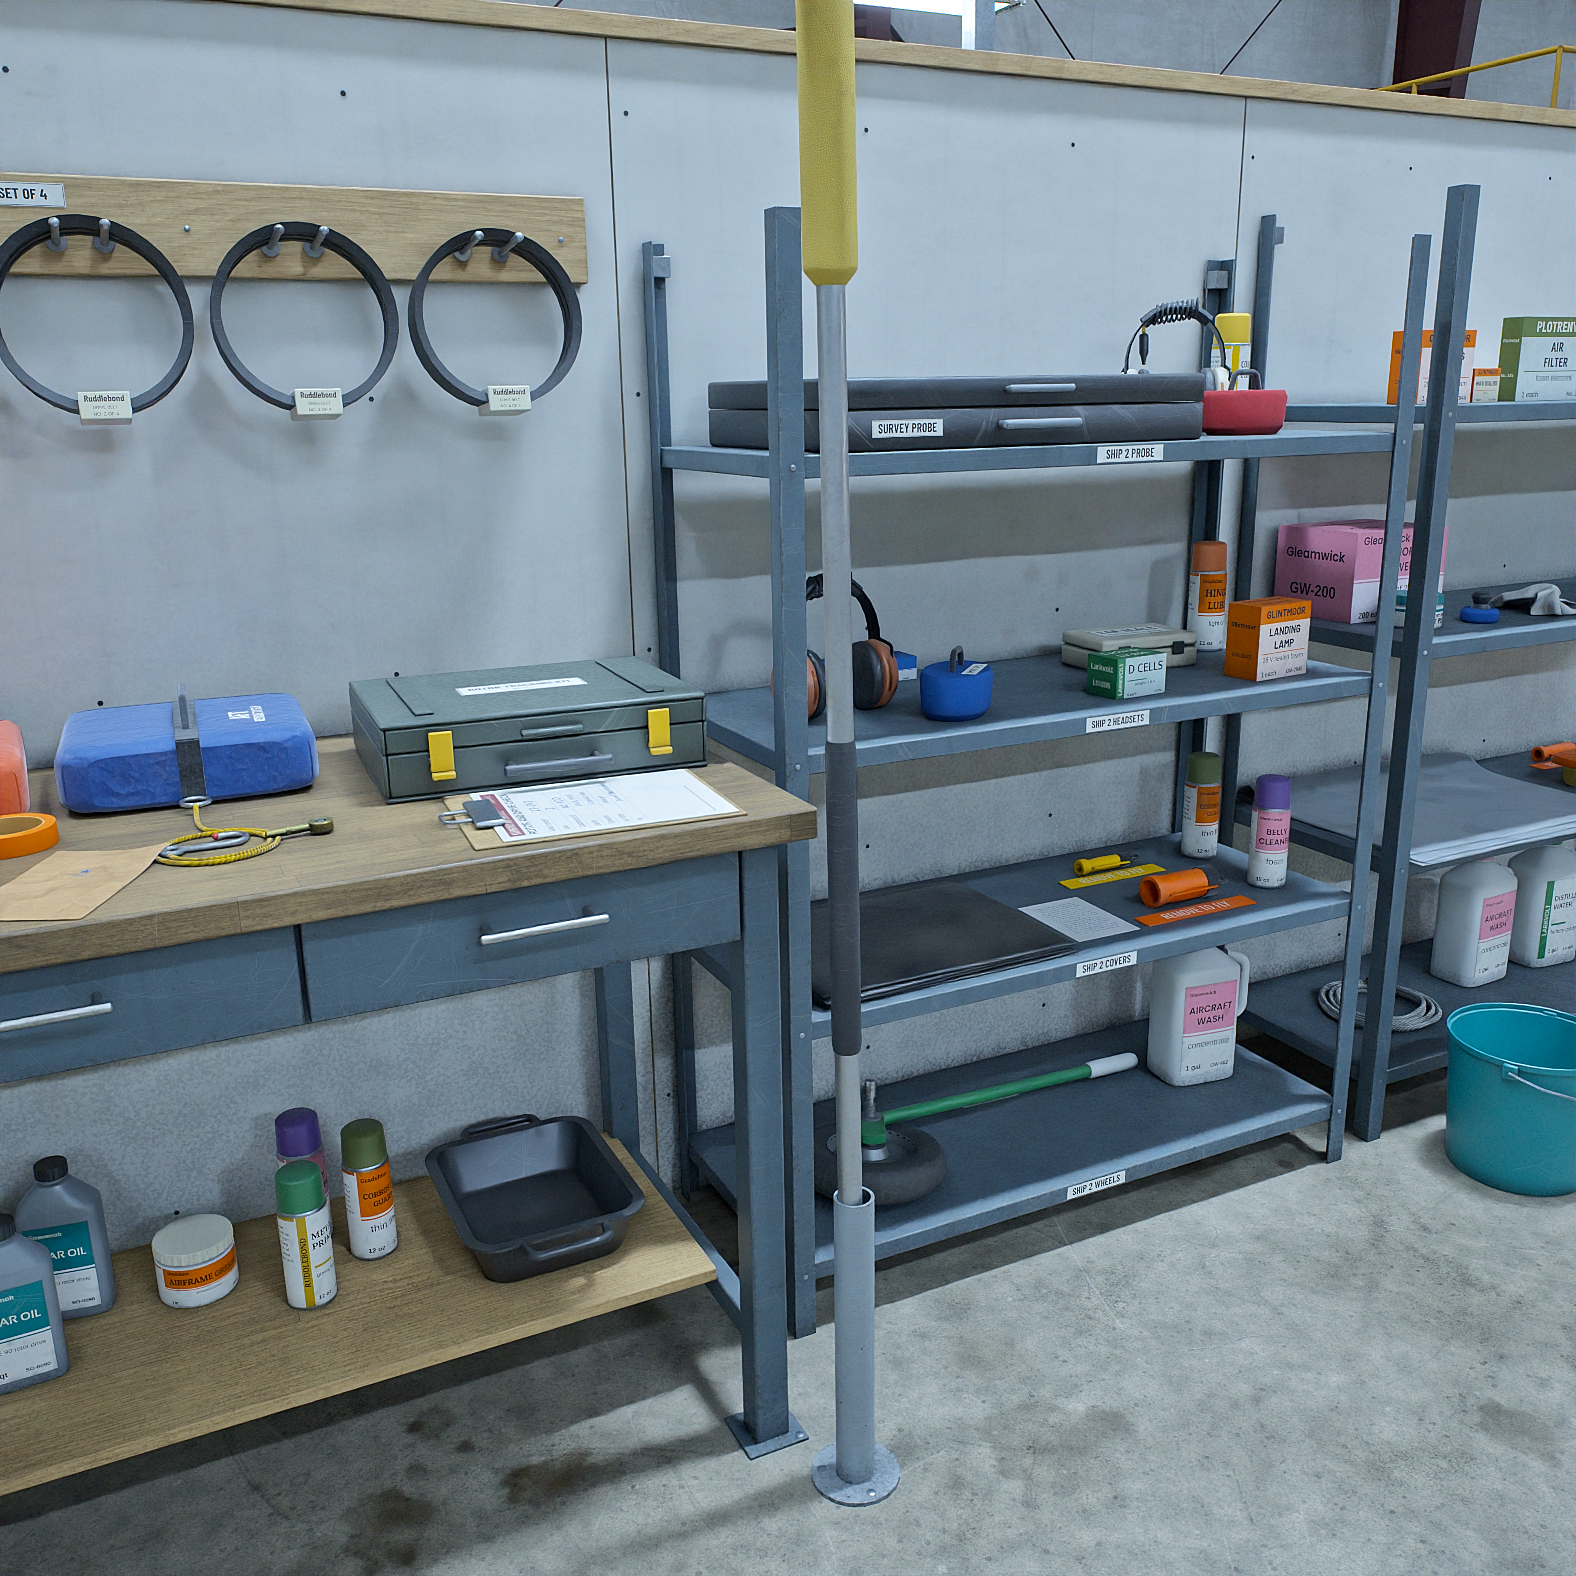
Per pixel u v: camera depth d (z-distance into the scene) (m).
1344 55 13.323
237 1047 2.177
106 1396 1.806
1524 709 3.321
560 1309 1.962
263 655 2.060
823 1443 1.971
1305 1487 1.877
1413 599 2.462
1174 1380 2.083
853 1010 1.706
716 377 2.264
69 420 1.883
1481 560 3.139
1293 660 2.423
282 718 1.843
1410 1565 1.751
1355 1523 1.816
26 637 1.920
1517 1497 1.854
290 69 1.901
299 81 1.909
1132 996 2.983
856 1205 1.785
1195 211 2.592
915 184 2.337
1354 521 2.867
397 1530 1.832
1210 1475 1.901
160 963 1.453
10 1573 1.776
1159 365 2.637
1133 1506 1.850
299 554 2.049
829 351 1.494
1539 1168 2.513
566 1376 2.115
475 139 2.023
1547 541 3.220
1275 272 2.703
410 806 1.742
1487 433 3.055
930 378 1.922
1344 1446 1.948
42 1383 1.832
